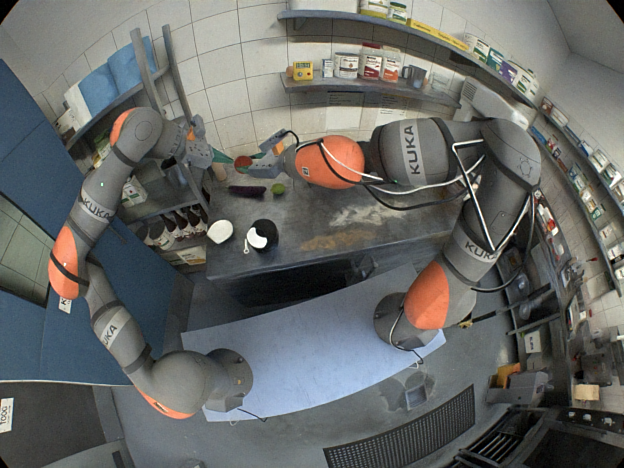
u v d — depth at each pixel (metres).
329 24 0.515
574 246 0.667
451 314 0.406
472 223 0.310
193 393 0.325
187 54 0.481
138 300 0.911
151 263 1.073
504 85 0.649
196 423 1.021
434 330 0.638
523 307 1.258
